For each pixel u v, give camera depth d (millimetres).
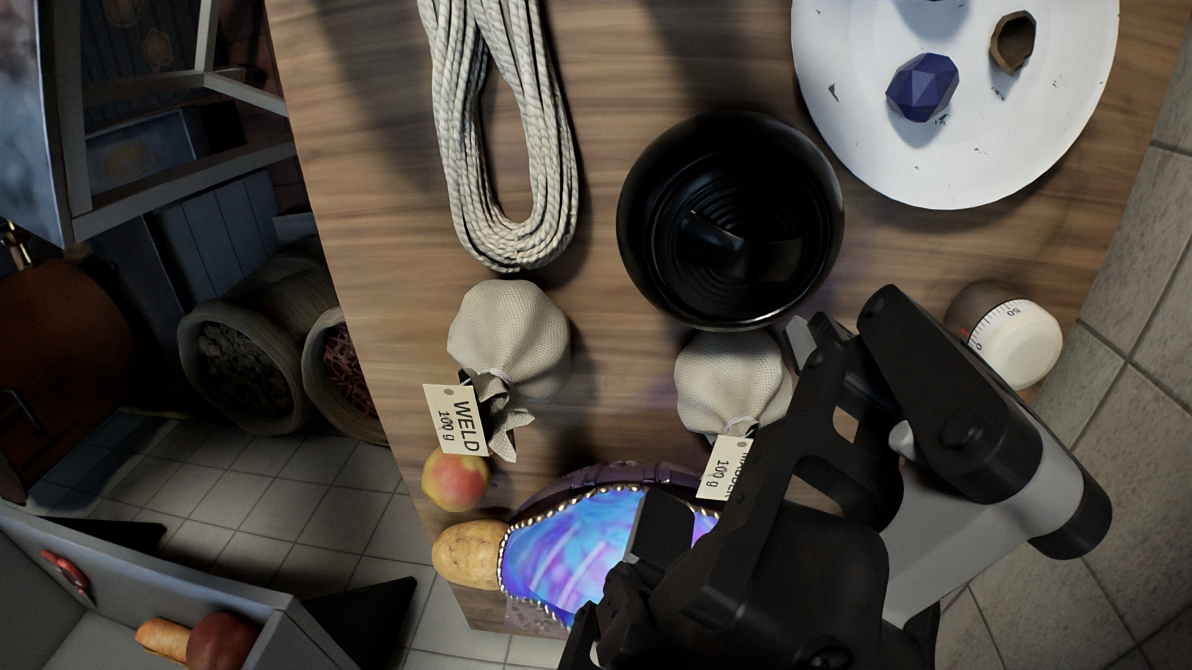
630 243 223
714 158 193
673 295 233
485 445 262
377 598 602
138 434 1043
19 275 695
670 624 92
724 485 262
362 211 305
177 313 907
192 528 801
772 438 90
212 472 936
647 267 223
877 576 56
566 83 251
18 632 482
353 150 281
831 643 53
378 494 895
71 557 455
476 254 289
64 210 362
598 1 224
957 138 231
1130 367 255
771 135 188
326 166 289
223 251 1020
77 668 522
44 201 347
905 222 271
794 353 123
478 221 278
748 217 197
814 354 103
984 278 283
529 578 414
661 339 340
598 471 335
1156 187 225
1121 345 263
